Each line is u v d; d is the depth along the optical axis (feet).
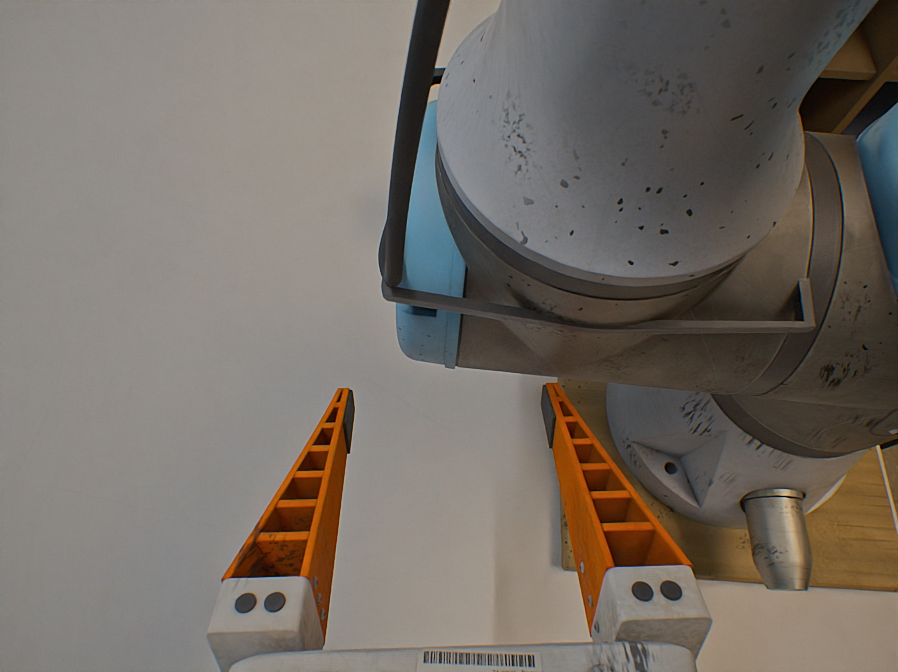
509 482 1.102
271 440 1.125
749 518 0.909
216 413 1.144
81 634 0.983
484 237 0.470
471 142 0.440
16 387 1.157
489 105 0.420
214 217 1.332
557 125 0.376
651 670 0.353
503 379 1.187
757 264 0.528
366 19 1.610
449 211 0.508
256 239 1.310
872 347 0.551
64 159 1.390
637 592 0.409
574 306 0.482
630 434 1.021
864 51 3.568
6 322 1.214
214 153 1.407
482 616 1.008
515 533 1.065
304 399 1.160
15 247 1.288
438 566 1.039
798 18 0.276
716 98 0.320
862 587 1.003
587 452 0.561
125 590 1.012
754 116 0.342
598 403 1.125
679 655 0.363
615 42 0.306
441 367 1.194
